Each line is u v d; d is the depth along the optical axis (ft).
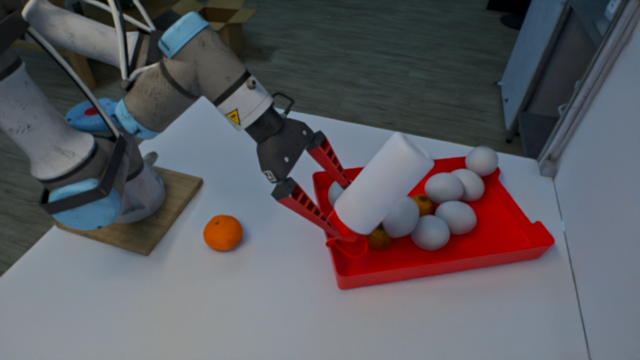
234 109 1.500
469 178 2.456
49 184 1.618
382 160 1.654
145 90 1.472
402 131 7.719
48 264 2.137
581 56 6.388
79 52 1.636
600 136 2.237
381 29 11.580
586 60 6.405
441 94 8.842
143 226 2.292
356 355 1.822
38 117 1.475
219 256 2.216
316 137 1.784
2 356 1.759
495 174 2.624
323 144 1.864
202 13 9.834
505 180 2.767
